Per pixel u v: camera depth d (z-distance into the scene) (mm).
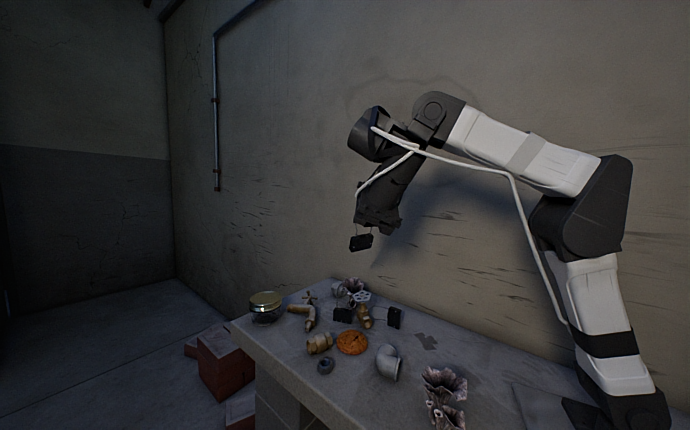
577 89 505
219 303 1685
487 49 597
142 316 1601
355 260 907
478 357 560
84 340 1345
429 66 685
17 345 1277
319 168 984
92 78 1652
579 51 498
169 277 2186
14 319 1488
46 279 1597
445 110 302
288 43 1039
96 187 1734
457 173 662
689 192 428
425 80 695
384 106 782
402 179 350
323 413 434
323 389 447
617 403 301
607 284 294
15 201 1459
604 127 485
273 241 1225
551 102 531
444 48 657
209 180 1628
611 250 273
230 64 1345
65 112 1574
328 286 893
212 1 1412
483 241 636
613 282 292
